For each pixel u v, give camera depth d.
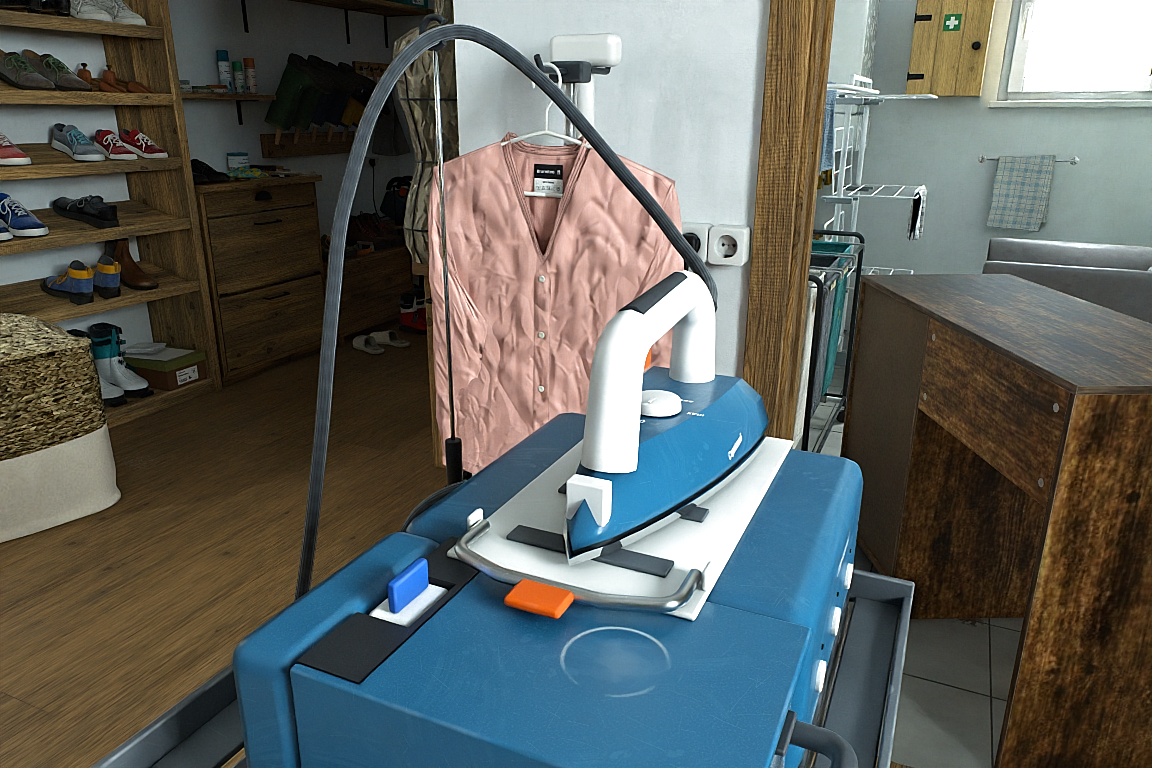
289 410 3.566
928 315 1.879
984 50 3.691
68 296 3.203
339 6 4.585
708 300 0.586
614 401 0.468
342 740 0.382
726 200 1.419
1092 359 1.504
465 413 1.480
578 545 0.456
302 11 4.441
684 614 0.420
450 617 0.423
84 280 3.168
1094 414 1.378
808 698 0.447
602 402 0.469
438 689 0.371
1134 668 1.544
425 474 2.947
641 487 0.486
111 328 3.544
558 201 1.310
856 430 2.341
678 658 0.392
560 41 1.347
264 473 2.951
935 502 2.016
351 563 0.474
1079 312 1.854
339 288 0.667
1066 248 3.384
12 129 3.196
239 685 0.405
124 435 3.288
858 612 0.650
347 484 2.866
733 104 1.369
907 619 0.625
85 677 1.896
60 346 2.499
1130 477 1.417
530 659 0.391
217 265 3.701
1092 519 1.441
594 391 0.473
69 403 2.541
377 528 2.567
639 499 0.483
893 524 2.099
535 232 1.343
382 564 0.472
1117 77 3.707
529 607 0.414
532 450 0.630
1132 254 3.278
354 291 4.555
